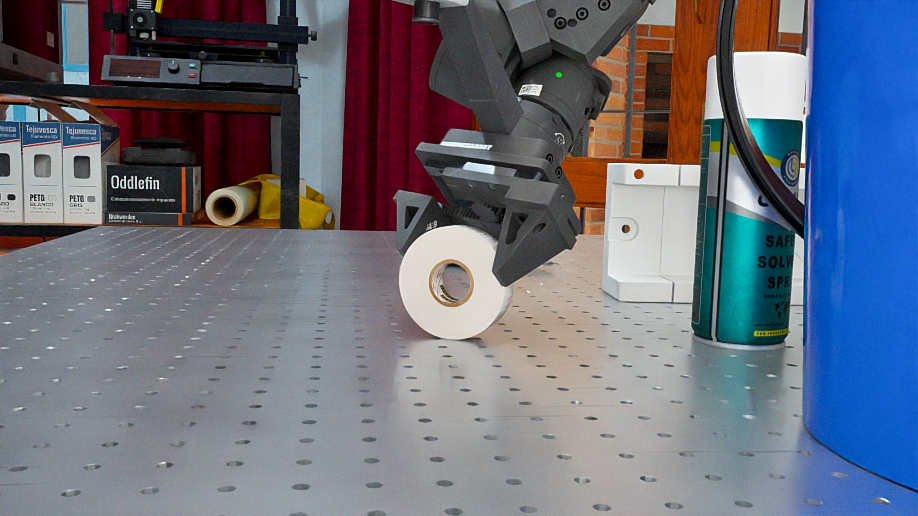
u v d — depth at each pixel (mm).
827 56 357
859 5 332
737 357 539
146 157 1880
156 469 322
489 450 353
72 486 304
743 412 419
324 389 437
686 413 414
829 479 332
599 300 746
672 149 2043
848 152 343
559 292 785
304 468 327
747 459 352
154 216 1863
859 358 343
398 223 597
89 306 648
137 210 1865
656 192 777
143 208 1867
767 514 297
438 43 2282
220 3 2448
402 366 490
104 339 540
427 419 393
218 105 2081
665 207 779
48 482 307
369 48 2346
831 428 364
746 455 362
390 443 358
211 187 2473
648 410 417
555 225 529
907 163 315
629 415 408
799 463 349
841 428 356
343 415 395
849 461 354
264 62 1977
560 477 325
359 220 2394
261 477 317
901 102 316
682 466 341
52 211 1838
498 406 416
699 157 1980
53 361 479
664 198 778
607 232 787
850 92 340
